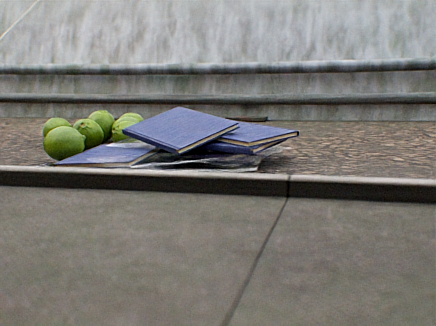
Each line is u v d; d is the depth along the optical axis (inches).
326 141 48.98
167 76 69.86
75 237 18.56
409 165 37.91
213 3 71.02
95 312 13.11
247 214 20.82
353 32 65.72
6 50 75.88
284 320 12.53
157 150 40.69
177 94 67.76
